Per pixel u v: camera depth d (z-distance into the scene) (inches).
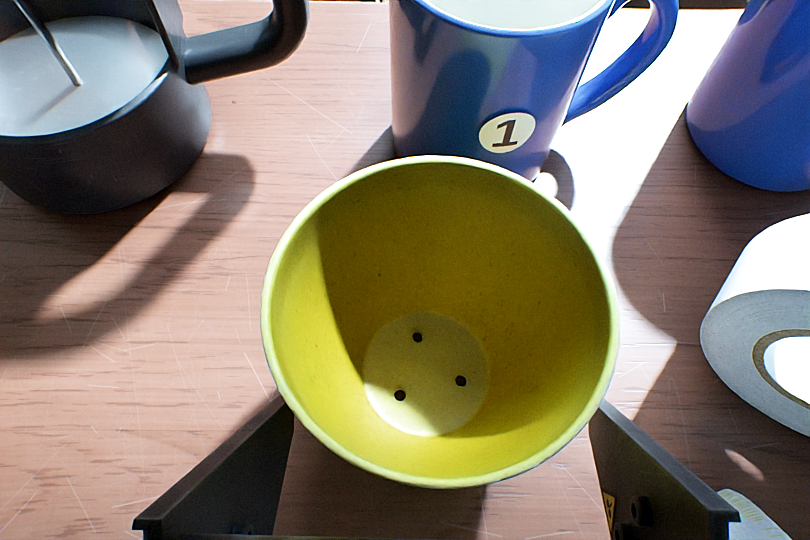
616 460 5.38
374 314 8.69
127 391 8.50
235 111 11.01
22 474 7.95
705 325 8.02
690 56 12.01
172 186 10.18
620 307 9.33
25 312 9.03
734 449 8.34
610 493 5.53
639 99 11.42
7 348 8.76
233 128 10.82
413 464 6.83
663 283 9.55
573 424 5.68
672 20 8.53
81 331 8.91
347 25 12.17
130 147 8.86
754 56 8.96
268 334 6.00
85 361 8.69
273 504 5.77
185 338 8.90
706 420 8.52
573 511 7.90
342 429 6.81
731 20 12.54
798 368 8.04
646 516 4.45
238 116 10.95
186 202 10.04
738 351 7.96
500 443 7.08
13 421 8.27
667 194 10.38
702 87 10.46
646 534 4.60
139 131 8.77
